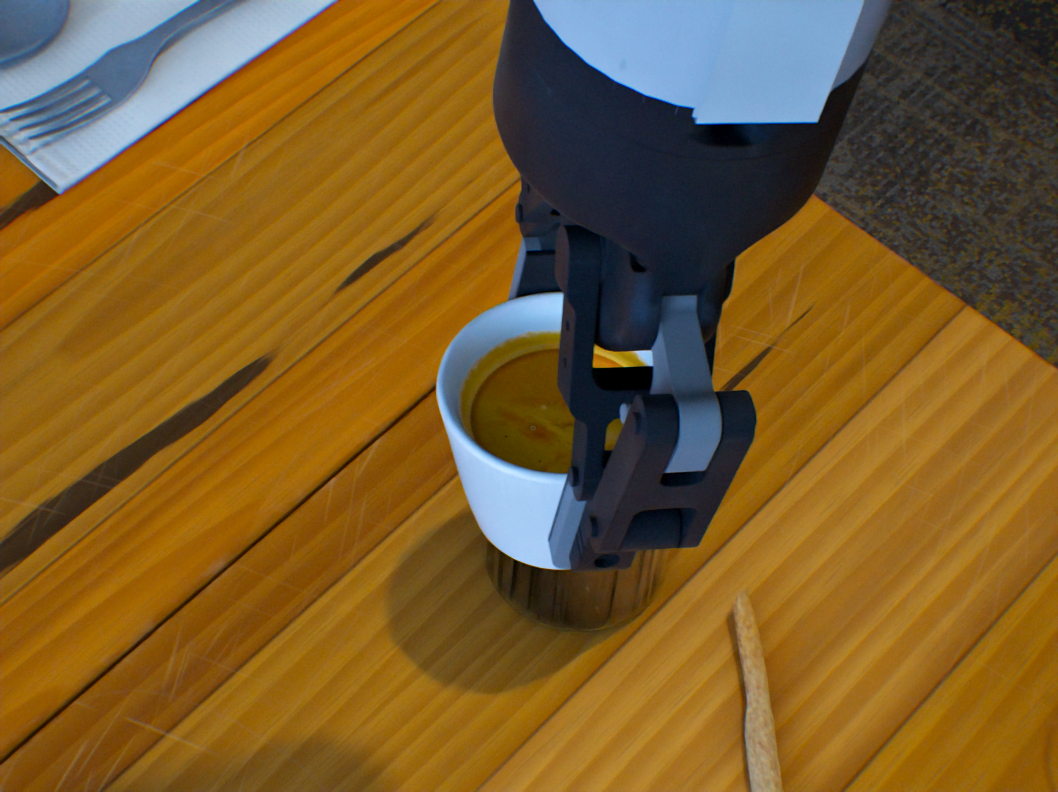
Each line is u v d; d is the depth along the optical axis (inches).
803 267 34.68
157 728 29.72
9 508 31.50
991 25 77.98
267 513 31.68
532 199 20.38
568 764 29.74
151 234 34.38
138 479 31.89
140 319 33.46
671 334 18.08
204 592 30.93
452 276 34.22
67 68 36.01
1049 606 31.49
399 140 35.70
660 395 17.75
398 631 30.73
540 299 22.27
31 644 30.32
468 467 21.31
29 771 29.28
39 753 29.43
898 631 31.14
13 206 34.54
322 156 35.43
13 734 29.56
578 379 19.23
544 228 21.32
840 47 15.84
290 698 30.07
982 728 30.36
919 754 30.09
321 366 33.15
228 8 36.89
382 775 29.51
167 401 32.66
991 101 75.97
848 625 31.15
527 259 21.84
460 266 34.34
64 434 32.25
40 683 30.00
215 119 35.75
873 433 33.00
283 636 30.59
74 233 34.31
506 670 30.48
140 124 35.42
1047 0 78.81
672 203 17.09
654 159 16.72
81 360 32.99
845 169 73.92
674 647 30.81
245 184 35.03
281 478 32.02
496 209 35.01
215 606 30.80
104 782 29.25
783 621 31.13
